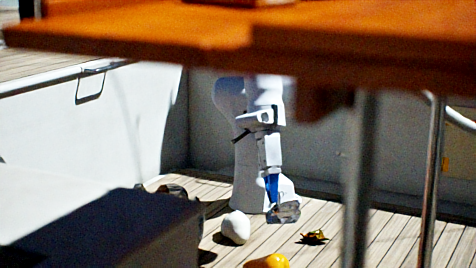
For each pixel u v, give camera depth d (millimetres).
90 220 944
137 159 2322
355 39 463
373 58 461
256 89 1697
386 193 2306
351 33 463
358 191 570
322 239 1922
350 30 463
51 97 1905
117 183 2238
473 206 2209
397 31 452
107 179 2186
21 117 1812
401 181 2304
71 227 921
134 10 705
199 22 619
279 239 1948
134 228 921
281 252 1870
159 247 937
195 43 517
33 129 1858
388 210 2165
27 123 1835
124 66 2187
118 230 915
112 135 2179
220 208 2157
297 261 1821
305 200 2233
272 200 1676
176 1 799
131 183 2309
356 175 567
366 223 579
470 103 2153
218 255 1847
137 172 2333
